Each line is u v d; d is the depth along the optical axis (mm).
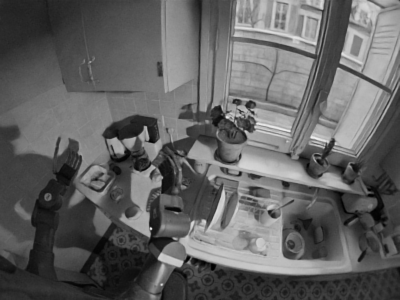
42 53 369
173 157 403
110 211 641
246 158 698
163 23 290
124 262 979
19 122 353
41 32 312
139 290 205
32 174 449
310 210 758
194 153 717
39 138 483
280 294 749
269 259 480
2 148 276
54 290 94
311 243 625
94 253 920
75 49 394
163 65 361
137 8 263
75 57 420
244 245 544
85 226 854
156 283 230
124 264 963
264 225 595
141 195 752
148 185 814
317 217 756
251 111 552
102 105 920
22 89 331
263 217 590
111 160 959
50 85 481
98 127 932
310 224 734
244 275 955
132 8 264
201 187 811
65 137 663
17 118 338
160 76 384
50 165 570
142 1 248
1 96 236
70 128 689
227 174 861
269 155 719
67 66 467
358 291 491
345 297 510
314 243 618
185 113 805
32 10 213
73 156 457
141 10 266
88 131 845
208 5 416
